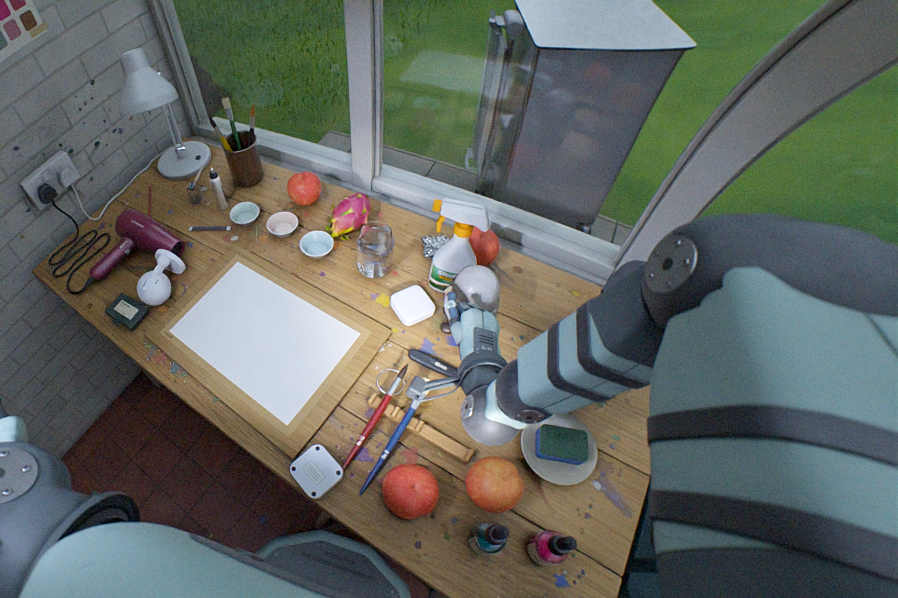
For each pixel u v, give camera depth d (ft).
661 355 0.698
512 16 4.138
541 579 1.636
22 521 0.803
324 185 3.648
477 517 1.897
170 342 3.046
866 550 0.435
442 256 2.529
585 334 0.974
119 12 3.665
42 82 3.438
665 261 0.732
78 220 4.282
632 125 3.973
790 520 0.467
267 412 2.545
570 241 2.697
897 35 1.276
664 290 0.716
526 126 4.541
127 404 5.770
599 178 4.615
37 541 0.765
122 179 4.484
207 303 3.170
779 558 0.470
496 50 4.417
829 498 0.458
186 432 5.308
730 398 0.554
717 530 0.520
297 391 2.576
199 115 4.739
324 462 2.223
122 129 4.227
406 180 3.477
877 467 0.459
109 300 3.487
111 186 4.416
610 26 3.706
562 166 4.720
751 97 1.490
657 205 2.037
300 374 2.638
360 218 3.107
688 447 0.588
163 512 4.753
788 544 0.464
